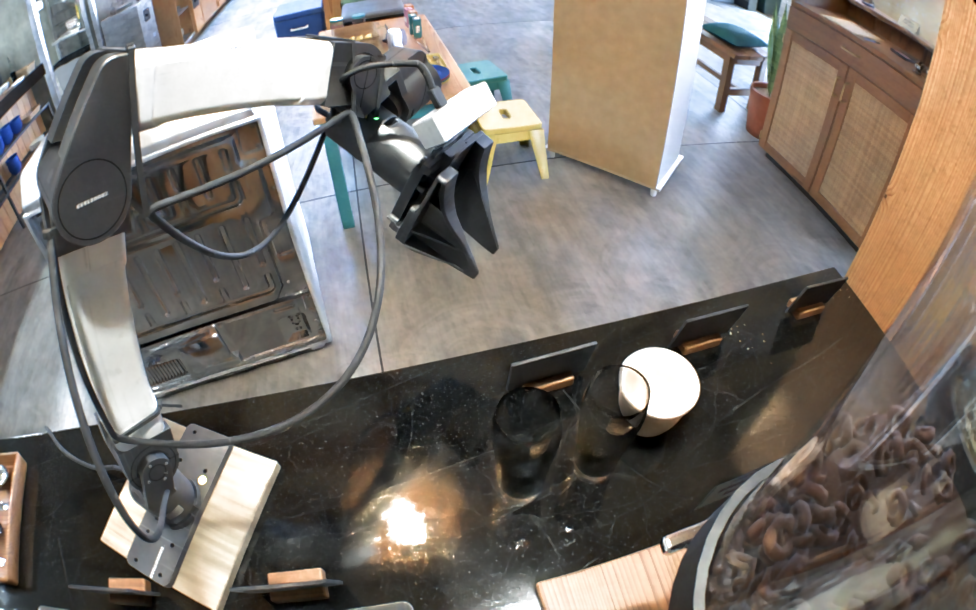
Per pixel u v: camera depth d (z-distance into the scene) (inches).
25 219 36.23
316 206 89.69
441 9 174.10
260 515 19.57
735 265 78.00
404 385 24.14
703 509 19.47
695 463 20.96
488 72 101.76
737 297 27.46
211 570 17.08
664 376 22.25
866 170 70.62
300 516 19.66
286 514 19.68
